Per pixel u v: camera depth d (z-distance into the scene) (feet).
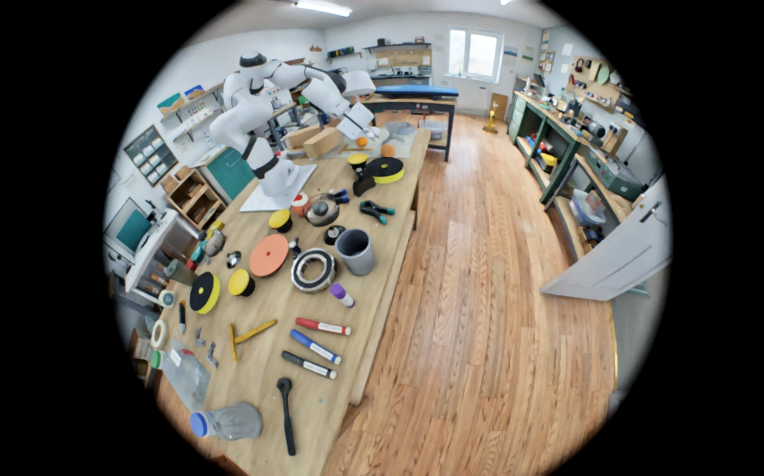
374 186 2.095
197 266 1.652
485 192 5.958
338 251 1.229
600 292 2.795
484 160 7.251
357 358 1.079
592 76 2.510
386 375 3.125
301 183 2.269
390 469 1.854
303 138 3.054
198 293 1.310
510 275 4.095
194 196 4.375
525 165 6.808
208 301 1.266
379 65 10.041
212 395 0.806
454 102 5.142
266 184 2.073
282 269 1.539
